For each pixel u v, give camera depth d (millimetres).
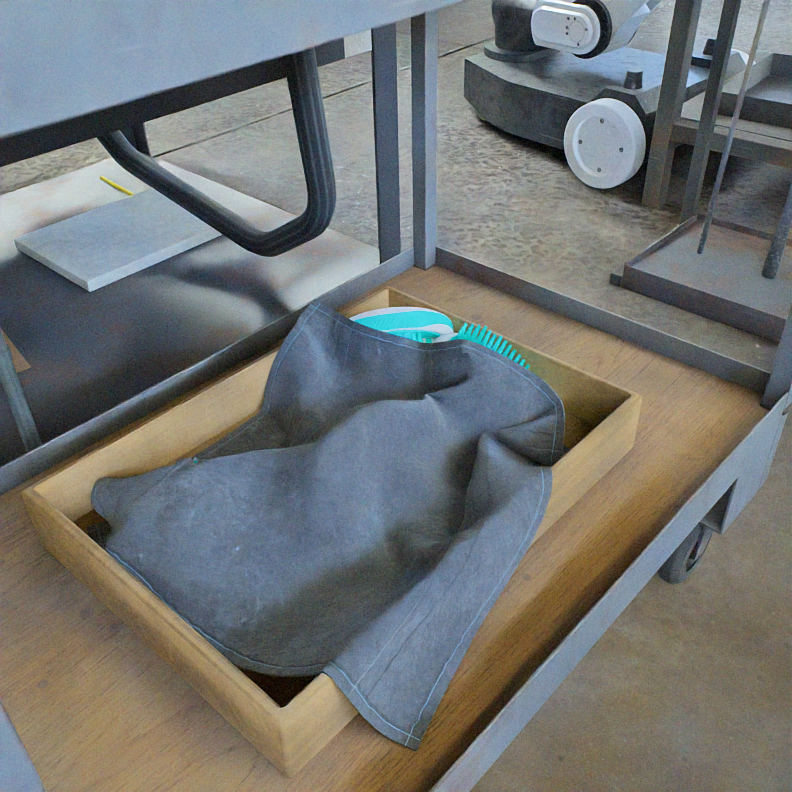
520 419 902
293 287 1395
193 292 1389
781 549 1113
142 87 216
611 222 1897
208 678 649
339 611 720
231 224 1415
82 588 778
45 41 194
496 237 1853
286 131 2413
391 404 826
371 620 656
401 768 632
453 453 877
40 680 701
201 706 678
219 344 1263
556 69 2245
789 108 1748
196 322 1314
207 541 754
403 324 963
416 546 756
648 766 881
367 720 642
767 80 2013
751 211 1922
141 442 855
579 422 933
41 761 645
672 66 1771
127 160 1543
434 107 1116
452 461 869
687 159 2174
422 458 844
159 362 1228
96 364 1228
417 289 1200
